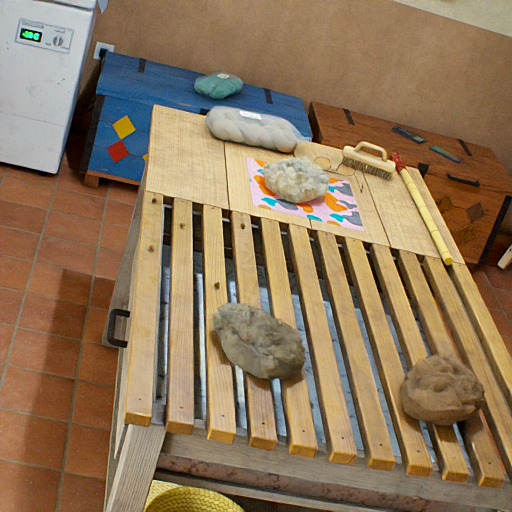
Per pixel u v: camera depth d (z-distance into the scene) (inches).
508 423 76.38
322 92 186.52
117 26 178.33
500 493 71.76
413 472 68.65
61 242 149.05
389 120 189.89
